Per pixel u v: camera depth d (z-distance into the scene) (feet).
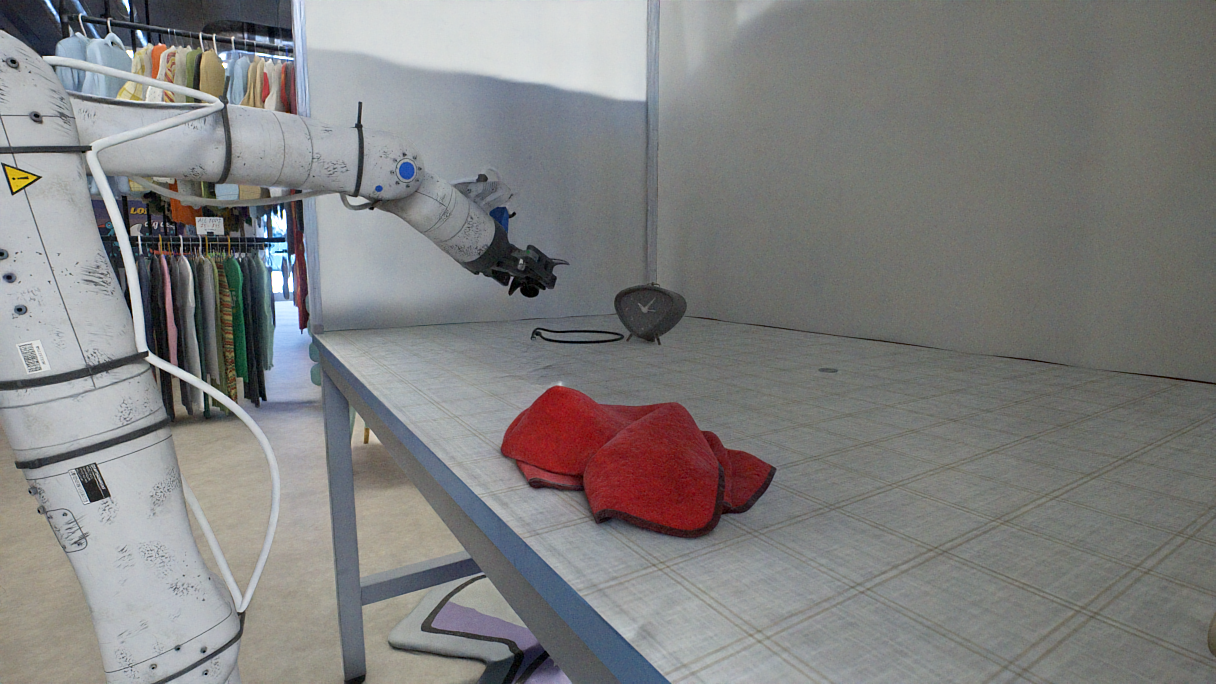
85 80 9.143
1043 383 2.267
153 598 1.423
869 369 2.565
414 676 4.217
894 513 1.114
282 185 1.814
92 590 1.369
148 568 1.415
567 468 1.245
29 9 23.344
